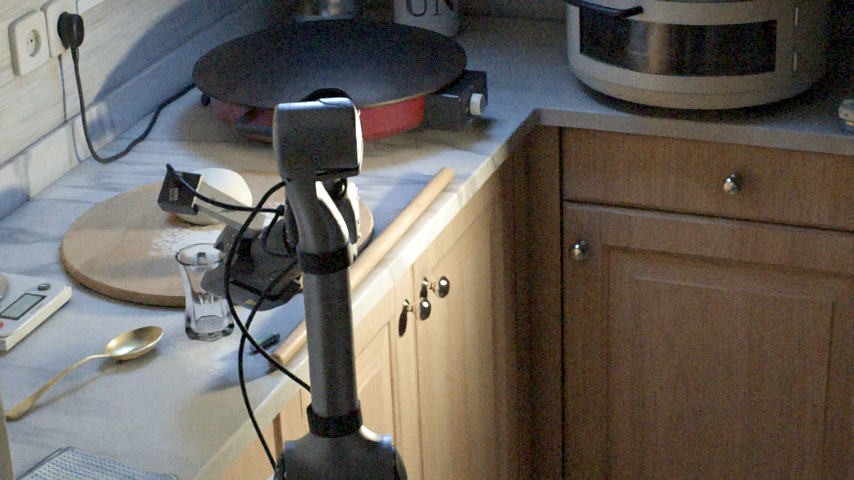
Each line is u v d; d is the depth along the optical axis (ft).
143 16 9.698
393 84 8.973
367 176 8.871
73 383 7.090
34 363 7.253
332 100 5.527
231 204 6.733
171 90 9.991
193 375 7.113
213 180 8.282
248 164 9.077
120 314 7.622
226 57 9.375
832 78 9.880
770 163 9.389
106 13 9.339
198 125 9.605
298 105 5.513
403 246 8.121
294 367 7.142
